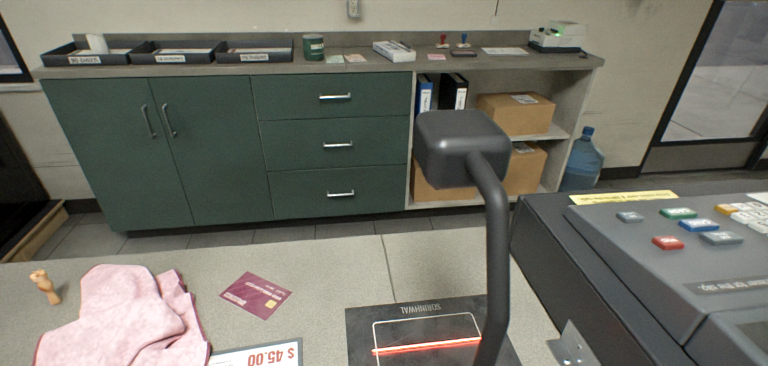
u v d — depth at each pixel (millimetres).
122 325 415
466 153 269
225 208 1896
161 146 1674
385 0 1786
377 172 1907
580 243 453
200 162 1742
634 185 2539
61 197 2100
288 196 1911
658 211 466
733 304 318
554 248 468
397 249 598
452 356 440
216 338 458
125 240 1982
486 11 1878
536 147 2141
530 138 1970
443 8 1842
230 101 1609
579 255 435
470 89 2077
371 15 1813
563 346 454
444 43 1919
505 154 275
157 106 1578
